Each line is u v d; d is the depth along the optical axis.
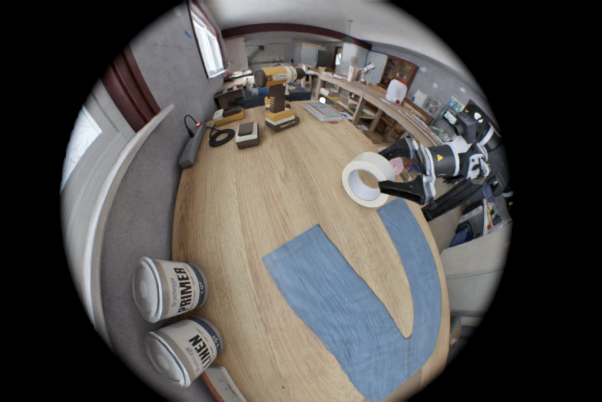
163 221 0.251
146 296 0.080
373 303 0.171
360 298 0.180
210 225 0.258
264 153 0.357
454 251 0.578
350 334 0.146
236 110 0.443
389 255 0.214
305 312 0.177
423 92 1.316
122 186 0.123
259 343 0.148
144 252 0.158
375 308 0.165
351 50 2.026
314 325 0.163
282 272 0.213
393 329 0.130
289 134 0.401
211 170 0.336
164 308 0.083
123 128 0.116
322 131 0.412
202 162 0.358
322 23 1.009
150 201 0.212
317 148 0.364
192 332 0.107
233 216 0.268
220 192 0.298
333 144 0.375
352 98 1.805
